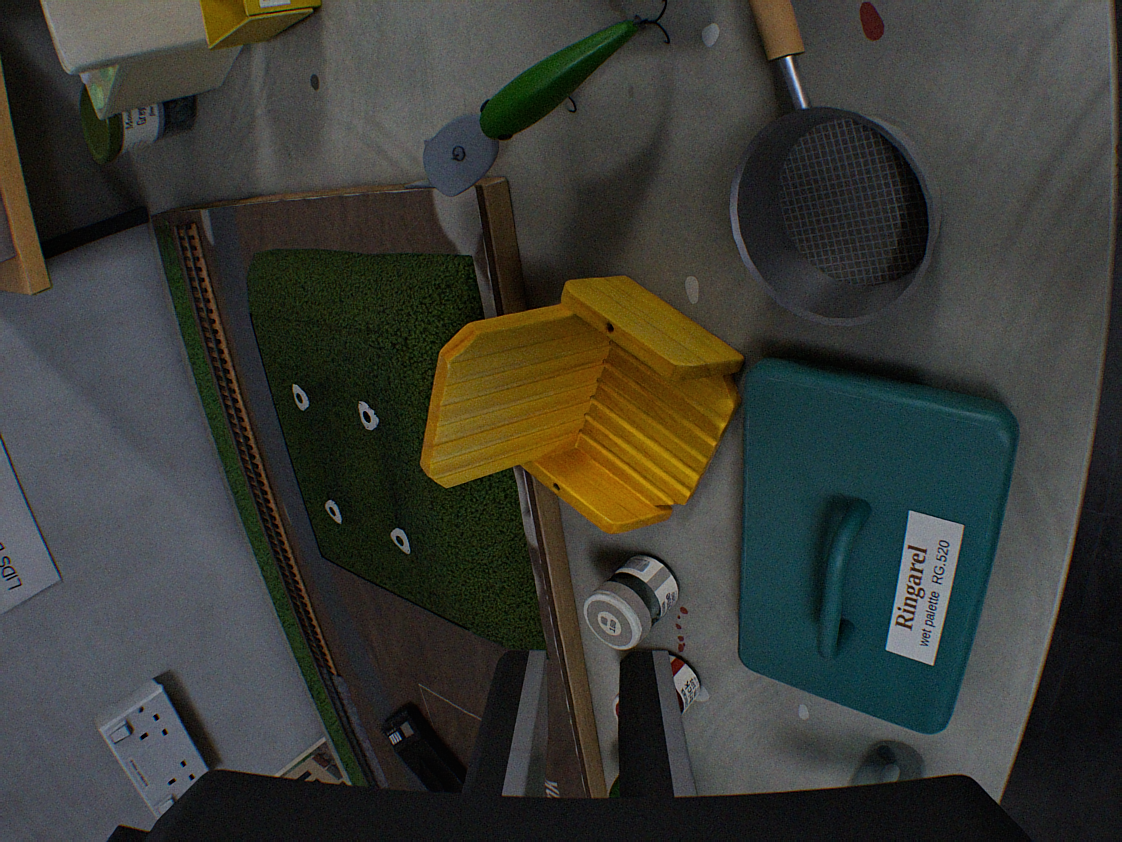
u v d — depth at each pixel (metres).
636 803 0.080
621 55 0.304
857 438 0.281
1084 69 0.199
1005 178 0.232
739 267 0.313
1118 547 0.974
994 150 0.230
